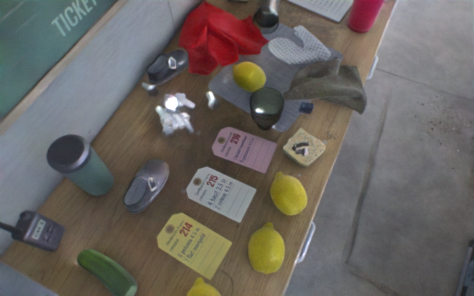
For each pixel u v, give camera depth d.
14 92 0.559
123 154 0.811
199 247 0.705
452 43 2.185
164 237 0.715
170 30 0.974
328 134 0.838
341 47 0.977
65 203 0.753
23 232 0.607
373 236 1.594
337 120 0.858
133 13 0.795
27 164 0.675
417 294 1.475
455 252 1.560
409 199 1.682
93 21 0.659
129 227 0.727
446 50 2.156
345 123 0.853
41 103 0.649
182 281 0.676
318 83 0.872
